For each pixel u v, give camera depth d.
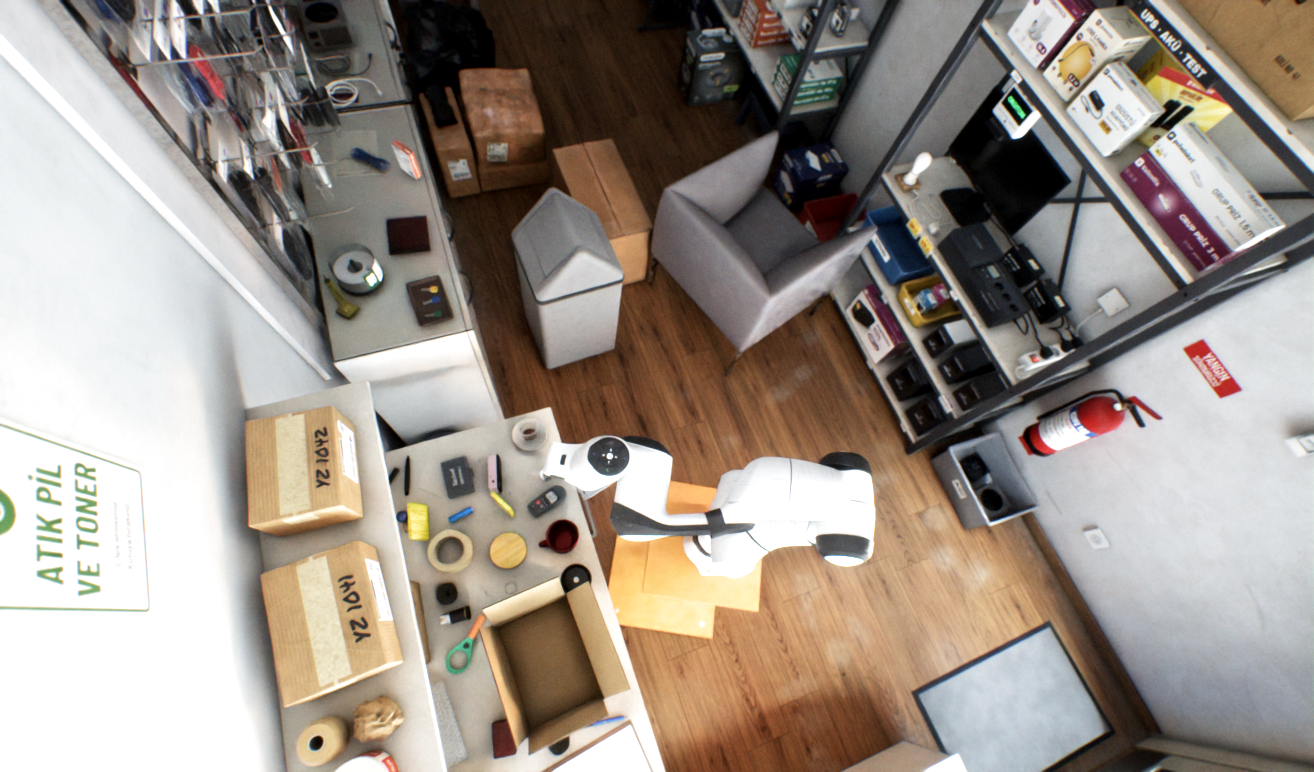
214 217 1.203
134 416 0.800
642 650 2.341
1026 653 2.528
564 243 2.085
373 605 0.946
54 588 0.594
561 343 2.573
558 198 2.128
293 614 0.923
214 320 1.115
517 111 2.890
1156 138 1.676
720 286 2.413
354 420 1.151
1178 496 2.088
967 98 2.454
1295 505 1.771
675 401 2.797
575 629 1.508
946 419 2.592
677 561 1.620
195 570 0.835
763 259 2.586
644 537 0.986
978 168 2.315
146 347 0.873
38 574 0.581
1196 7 1.385
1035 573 2.687
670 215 2.429
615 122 3.475
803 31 2.746
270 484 0.978
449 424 2.282
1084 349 1.834
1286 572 1.841
